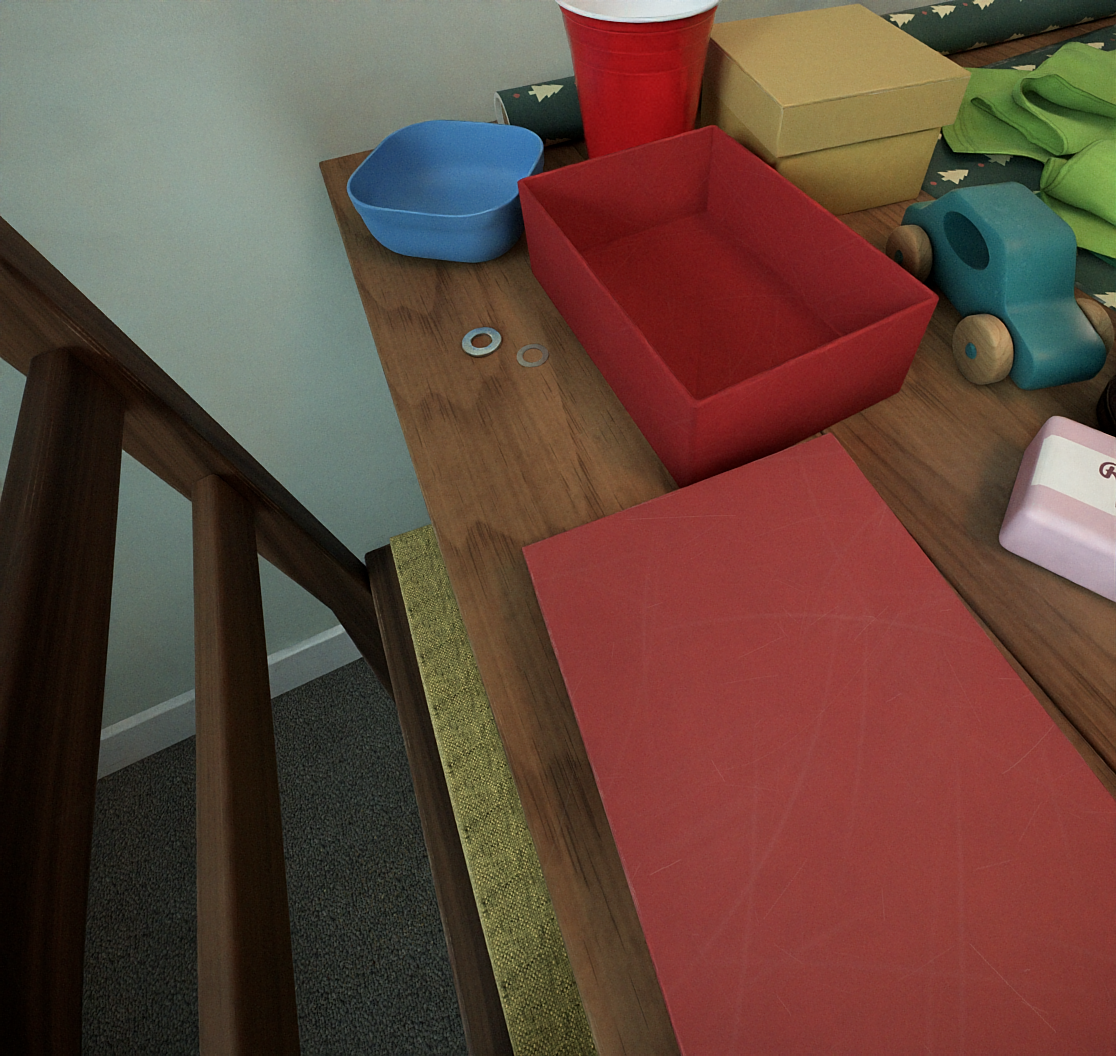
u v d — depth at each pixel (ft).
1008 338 0.952
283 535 1.553
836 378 0.874
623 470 0.923
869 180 1.298
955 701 0.622
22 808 0.650
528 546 0.738
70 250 1.464
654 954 0.503
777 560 0.723
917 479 0.907
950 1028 0.475
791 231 1.104
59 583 0.816
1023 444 0.946
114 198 1.436
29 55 1.224
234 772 0.981
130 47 1.280
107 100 1.318
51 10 1.197
